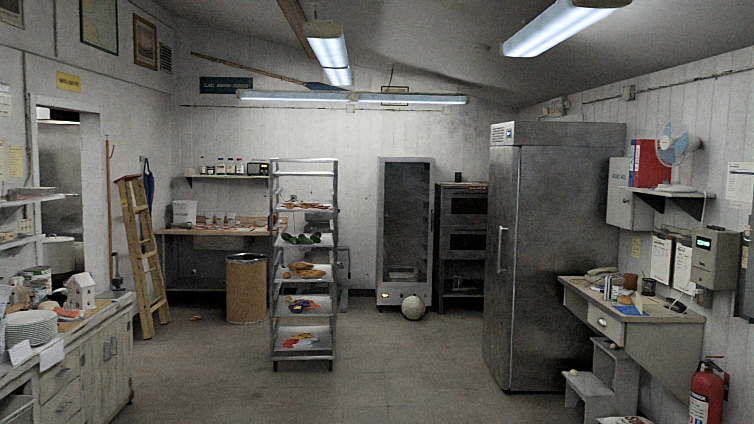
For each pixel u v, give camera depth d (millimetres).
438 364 4768
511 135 4031
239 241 6179
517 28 3446
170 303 6482
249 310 5758
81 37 4398
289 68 6641
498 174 4380
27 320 2839
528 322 4122
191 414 3796
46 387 2845
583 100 4782
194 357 4828
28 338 2759
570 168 4015
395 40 4710
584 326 4135
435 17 3679
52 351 2830
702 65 3115
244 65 6625
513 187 4018
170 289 6249
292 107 6669
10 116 3622
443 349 5133
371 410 3901
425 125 6748
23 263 3789
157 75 6068
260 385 4280
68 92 4335
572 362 4161
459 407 3971
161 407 3890
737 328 2794
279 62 6632
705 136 3077
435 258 6850
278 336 4813
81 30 4392
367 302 6679
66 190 5675
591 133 3993
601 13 2273
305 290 6713
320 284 6671
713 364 2813
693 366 3082
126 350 3817
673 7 2502
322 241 4685
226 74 6631
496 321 4373
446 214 6060
